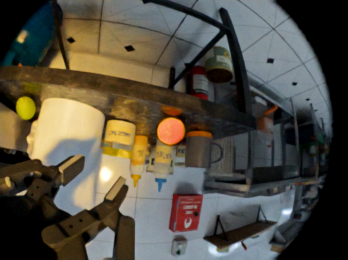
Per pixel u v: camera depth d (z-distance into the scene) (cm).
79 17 65.0
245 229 106.0
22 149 47.1
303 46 54.1
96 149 39.1
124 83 30.2
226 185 86.1
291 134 146.7
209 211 107.1
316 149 100.3
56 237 5.6
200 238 100.1
